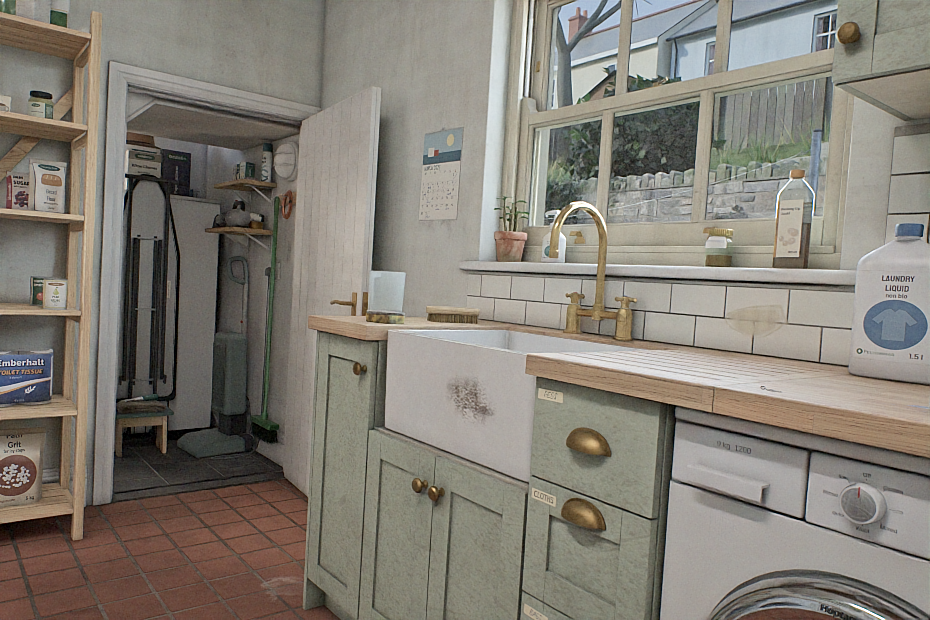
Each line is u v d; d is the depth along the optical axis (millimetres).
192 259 4106
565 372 1233
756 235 1712
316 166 3129
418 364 1686
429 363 1649
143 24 2863
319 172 3095
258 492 3164
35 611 1989
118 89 2811
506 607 1380
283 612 2067
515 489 1368
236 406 3825
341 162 2877
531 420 1376
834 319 1448
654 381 1084
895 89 1164
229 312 4307
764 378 1135
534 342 1967
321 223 3055
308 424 3124
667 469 1126
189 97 3006
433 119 2621
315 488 2049
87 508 2826
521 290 2205
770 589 946
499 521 1413
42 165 2490
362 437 1839
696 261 1818
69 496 2662
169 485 3181
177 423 4121
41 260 2698
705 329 1685
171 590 2163
